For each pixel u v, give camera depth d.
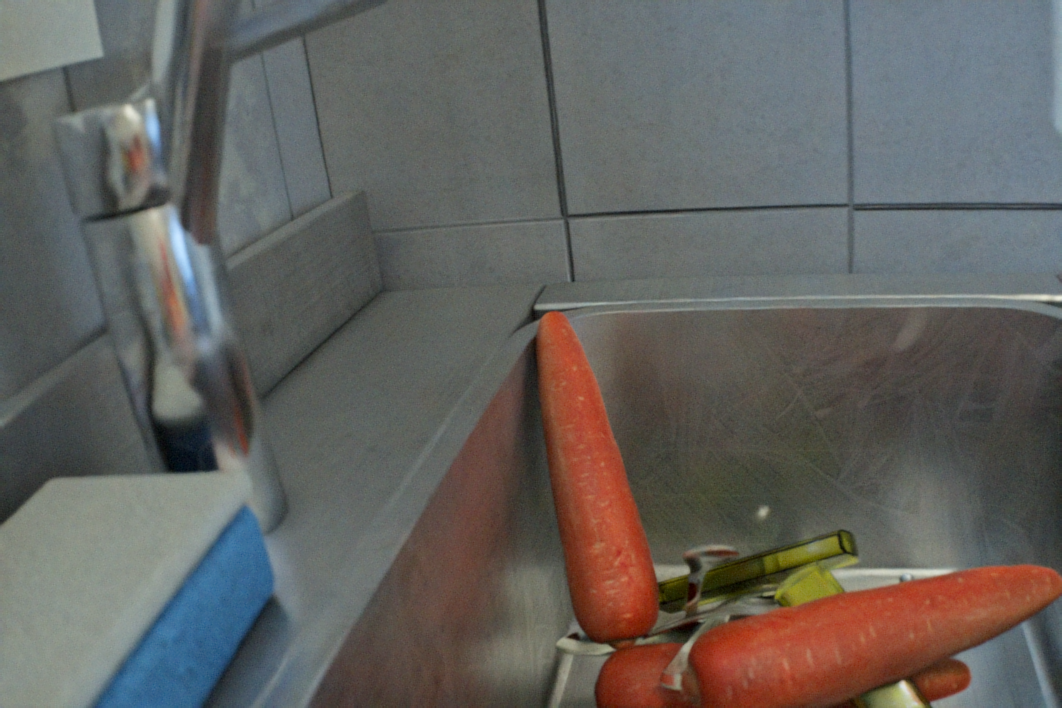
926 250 0.477
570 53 0.461
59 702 0.167
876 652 0.324
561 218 0.505
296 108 0.478
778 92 0.452
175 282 0.251
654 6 0.443
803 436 0.470
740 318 0.449
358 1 0.347
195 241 0.252
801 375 0.456
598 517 0.404
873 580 0.489
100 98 0.324
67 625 0.189
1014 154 0.444
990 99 0.433
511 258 0.521
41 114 0.293
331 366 0.428
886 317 0.436
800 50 0.440
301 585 0.268
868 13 0.425
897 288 0.450
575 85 0.469
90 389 0.290
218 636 0.228
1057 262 0.465
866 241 0.481
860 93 0.445
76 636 0.185
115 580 0.204
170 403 0.264
